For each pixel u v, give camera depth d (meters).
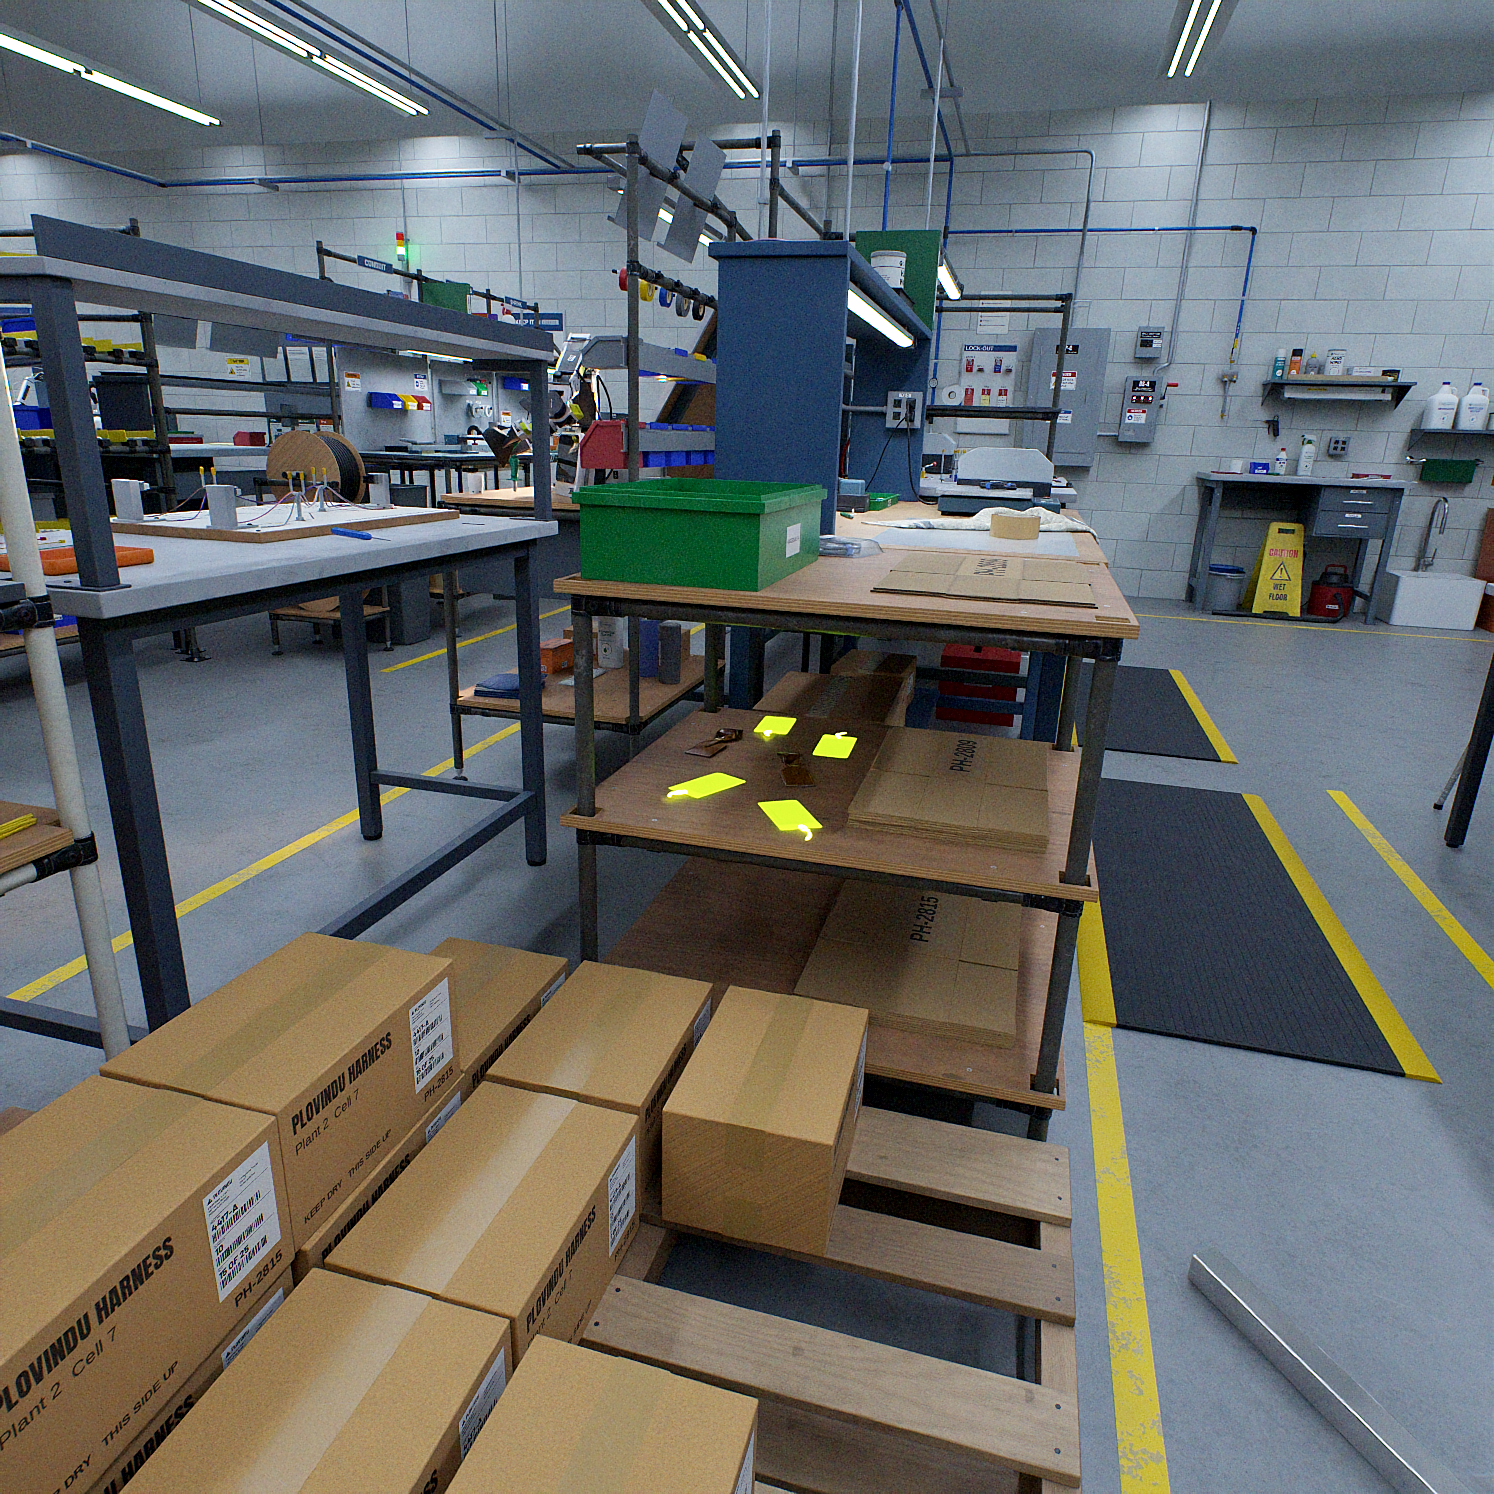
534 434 2.172
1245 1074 1.739
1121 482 7.099
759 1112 1.165
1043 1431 0.971
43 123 8.648
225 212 8.345
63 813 1.119
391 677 4.226
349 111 7.899
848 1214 1.234
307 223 8.179
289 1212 0.929
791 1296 1.257
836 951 1.720
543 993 1.417
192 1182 0.809
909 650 5.145
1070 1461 0.943
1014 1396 1.006
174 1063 0.956
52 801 2.758
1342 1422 1.102
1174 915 2.301
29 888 2.254
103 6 8.196
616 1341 1.050
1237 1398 1.143
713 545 1.329
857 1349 1.051
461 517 2.241
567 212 7.593
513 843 2.591
